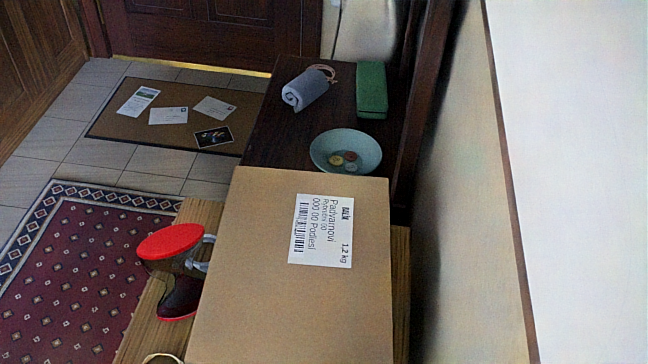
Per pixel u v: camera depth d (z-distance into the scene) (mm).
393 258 756
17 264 1819
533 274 315
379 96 1066
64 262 1838
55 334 1655
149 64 2683
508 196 387
